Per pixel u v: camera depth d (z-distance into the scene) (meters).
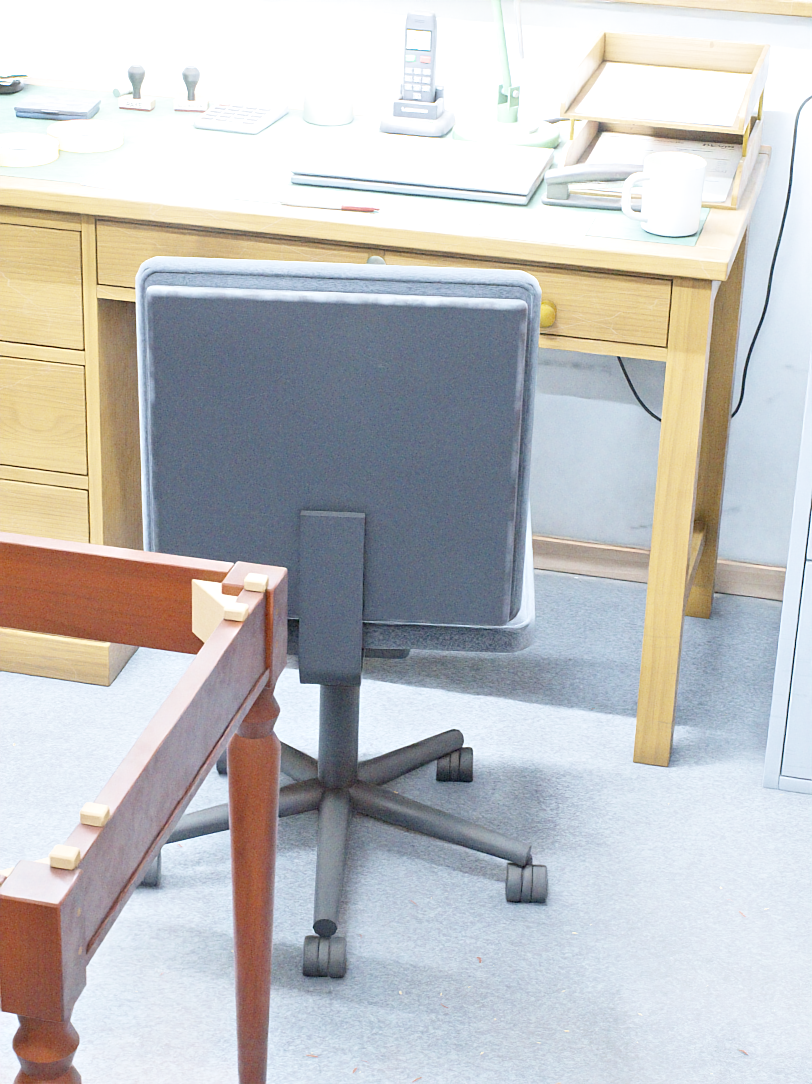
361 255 3.086
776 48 3.437
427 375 2.463
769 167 3.512
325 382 2.471
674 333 3.027
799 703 3.186
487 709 3.432
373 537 2.565
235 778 2.290
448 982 2.815
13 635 3.459
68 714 3.379
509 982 2.819
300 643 2.611
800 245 3.550
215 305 2.430
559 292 3.042
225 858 3.047
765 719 3.431
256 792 2.290
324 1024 2.732
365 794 2.986
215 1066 2.654
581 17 3.487
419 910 2.952
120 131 3.341
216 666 2.055
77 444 3.306
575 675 3.537
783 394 3.654
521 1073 2.660
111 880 1.839
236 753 2.277
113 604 2.266
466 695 3.469
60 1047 1.776
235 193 3.142
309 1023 2.733
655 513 3.138
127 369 3.369
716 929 2.935
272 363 2.462
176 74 3.676
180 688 2.010
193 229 3.133
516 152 3.294
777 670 3.174
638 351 3.049
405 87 3.440
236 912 2.363
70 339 3.241
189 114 3.513
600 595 3.790
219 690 2.075
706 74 3.370
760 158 3.388
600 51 3.393
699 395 3.054
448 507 2.543
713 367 3.546
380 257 3.080
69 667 3.458
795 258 3.560
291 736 3.342
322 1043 2.699
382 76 3.597
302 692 3.462
